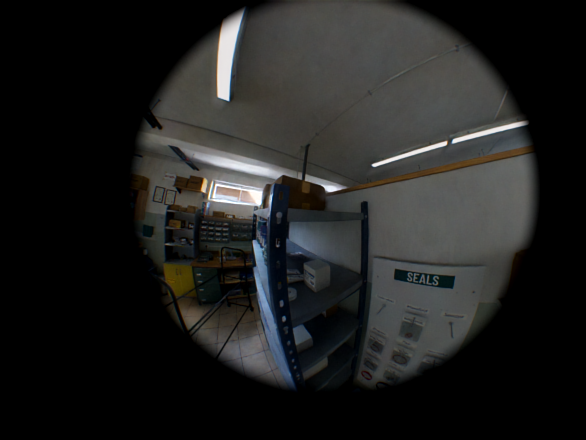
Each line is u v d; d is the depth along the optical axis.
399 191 0.379
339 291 0.287
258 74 0.427
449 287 0.162
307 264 0.334
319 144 1.320
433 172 0.286
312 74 0.502
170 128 0.392
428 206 0.293
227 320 0.652
